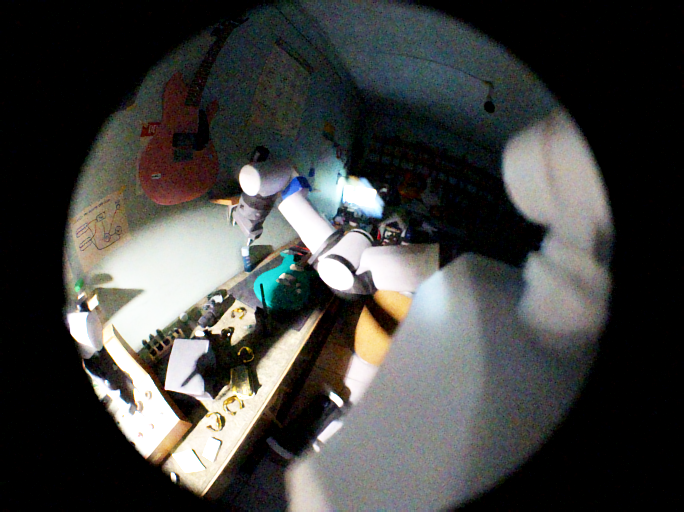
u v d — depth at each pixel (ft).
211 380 1.089
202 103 0.898
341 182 7.367
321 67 2.219
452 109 3.753
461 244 0.632
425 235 7.736
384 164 8.083
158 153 0.647
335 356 4.446
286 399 3.002
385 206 9.239
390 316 3.336
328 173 5.646
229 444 0.640
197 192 1.330
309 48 1.426
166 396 0.635
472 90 1.969
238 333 1.887
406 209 8.142
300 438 1.880
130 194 0.649
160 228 1.227
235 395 1.163
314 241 1.067
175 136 0.714
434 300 0.328
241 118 1.635
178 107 0.523
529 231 5.856
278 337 2.017
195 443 0.438
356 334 4.610
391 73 2.845
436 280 0.425
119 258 0.680
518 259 0.406
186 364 1.042
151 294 1.217
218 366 1.380
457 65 1.228
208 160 1.276
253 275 3.053
